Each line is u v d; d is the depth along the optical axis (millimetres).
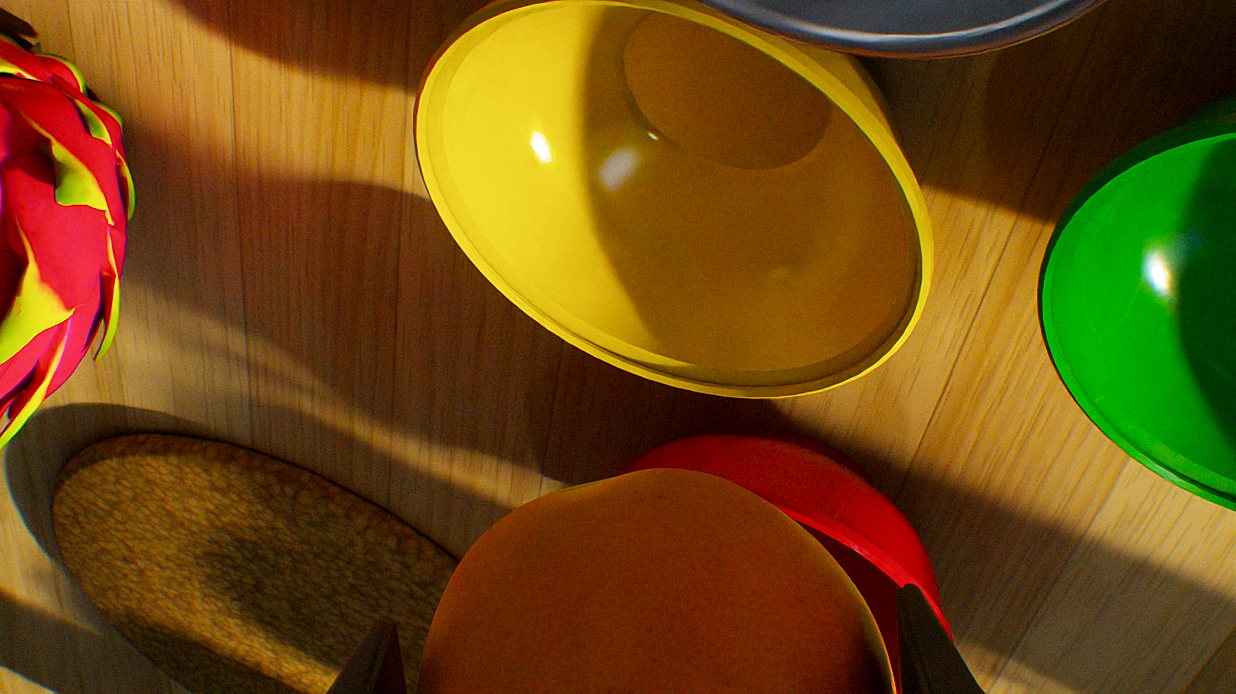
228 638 668
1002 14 225
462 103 379
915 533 455
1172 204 357
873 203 383
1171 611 474
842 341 386
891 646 489
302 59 441
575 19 379
